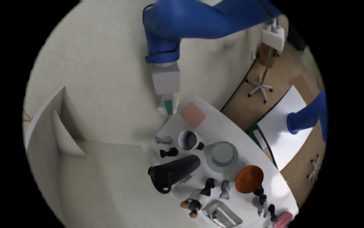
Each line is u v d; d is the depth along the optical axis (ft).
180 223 0.666
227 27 0.232
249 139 0.887
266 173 0.604
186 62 1.087
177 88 0.704
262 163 0.691
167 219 0.668
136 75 0.842
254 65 2.772
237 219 0.529
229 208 0.713
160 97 1.267
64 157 0.374
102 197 0.467
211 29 0.236
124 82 0.808
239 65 2.022
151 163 1.454
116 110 0.953
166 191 0.511
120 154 1.169
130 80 0.837
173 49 0.463
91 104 0.678
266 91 2.405
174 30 0.206
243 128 2.899
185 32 0.228
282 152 0.632
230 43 1.186
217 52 1.226
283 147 0.639
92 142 0.897
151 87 1.067
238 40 1.205
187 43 0.865
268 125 0.905
